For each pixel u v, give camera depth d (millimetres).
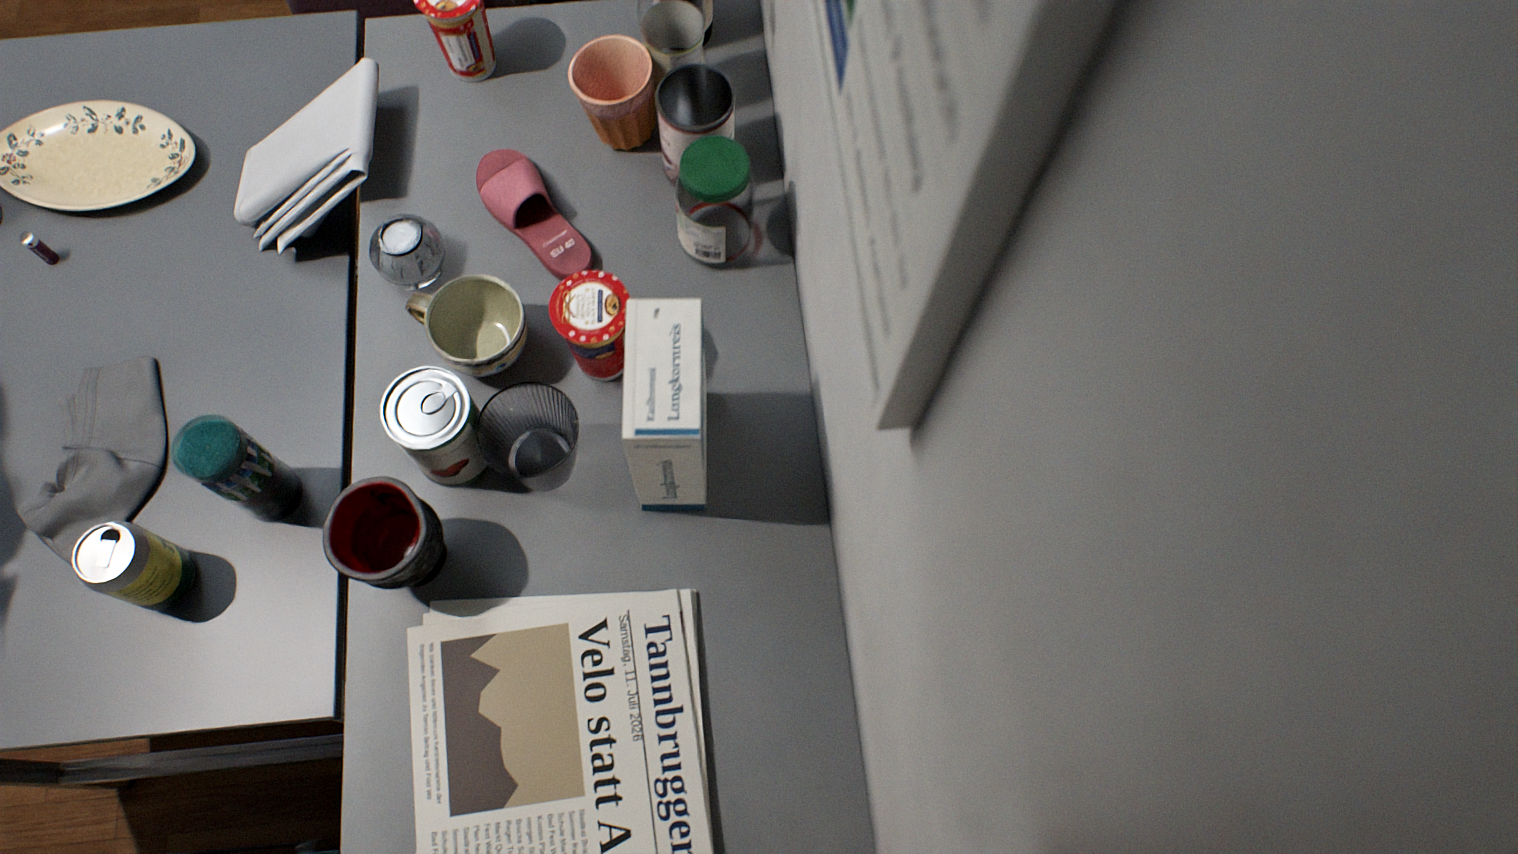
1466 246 157
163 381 1123
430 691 882
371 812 866
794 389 995
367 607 926
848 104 563
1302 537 206
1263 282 212
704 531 947
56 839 1701
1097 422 305
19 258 1178
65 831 1705
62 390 1120
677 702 877
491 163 1069
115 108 1224
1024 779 412
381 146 1097
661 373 790
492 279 963
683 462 824
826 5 606
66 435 1100
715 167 932
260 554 1055
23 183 1198
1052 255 329
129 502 1062
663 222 1061
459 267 1045
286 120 1240
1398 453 176
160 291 1161
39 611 1037
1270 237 208
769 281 1036
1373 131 175
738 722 888
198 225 1191
